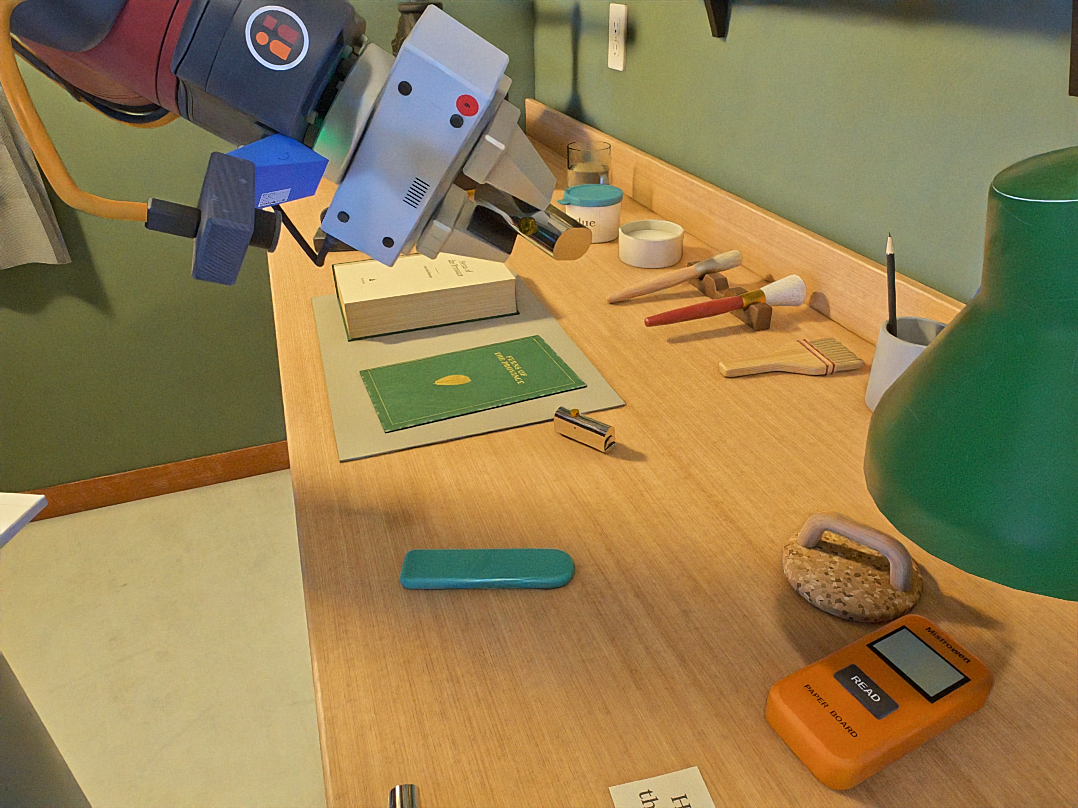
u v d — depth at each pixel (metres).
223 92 0.292
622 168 1.453
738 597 0.556
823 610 0.538
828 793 0.426
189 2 0.297
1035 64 0.677
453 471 0.699
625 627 0.534
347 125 0.328
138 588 1.821
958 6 0.739
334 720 0.475
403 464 0.711
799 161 1.007
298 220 1.376
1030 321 0.239
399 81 0.317
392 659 0.515
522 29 1.849
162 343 1.933
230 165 0.279
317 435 0.758
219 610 1.753
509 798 0.428
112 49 0.305
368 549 0.611
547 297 1.043
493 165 0.342
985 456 0.247
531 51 1.882
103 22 0.294
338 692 0.493
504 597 0.562
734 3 1.076
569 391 0.815
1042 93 0.676
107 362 1.911
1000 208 0.236
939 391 0.267
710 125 1.194
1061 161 0.233
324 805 1.345
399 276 0.982
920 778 0.433
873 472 0.294
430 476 0.694
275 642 1.667
